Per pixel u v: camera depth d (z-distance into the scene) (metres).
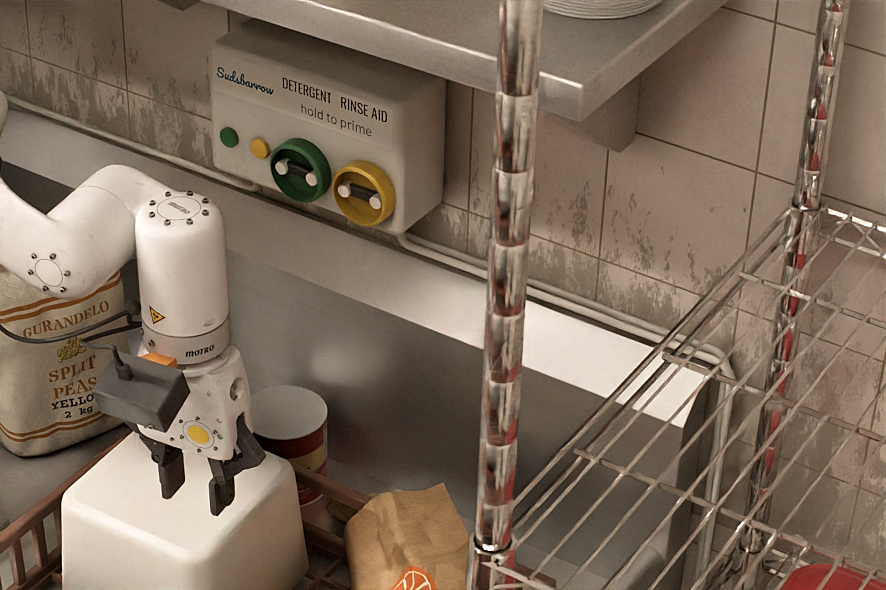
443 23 1.473
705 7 1.553
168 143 2.133
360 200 1.879
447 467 2.053
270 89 1.876
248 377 2.166
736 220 1.754
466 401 1.988
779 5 1.619
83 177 2.174
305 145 1.875
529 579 1.254
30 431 2.114
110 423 2.177
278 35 1.911
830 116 1.585
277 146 1.909
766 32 1.639
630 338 1.881
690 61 1.698
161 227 1.537
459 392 1.987
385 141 1.825
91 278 1.539
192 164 2.080
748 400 1.848
